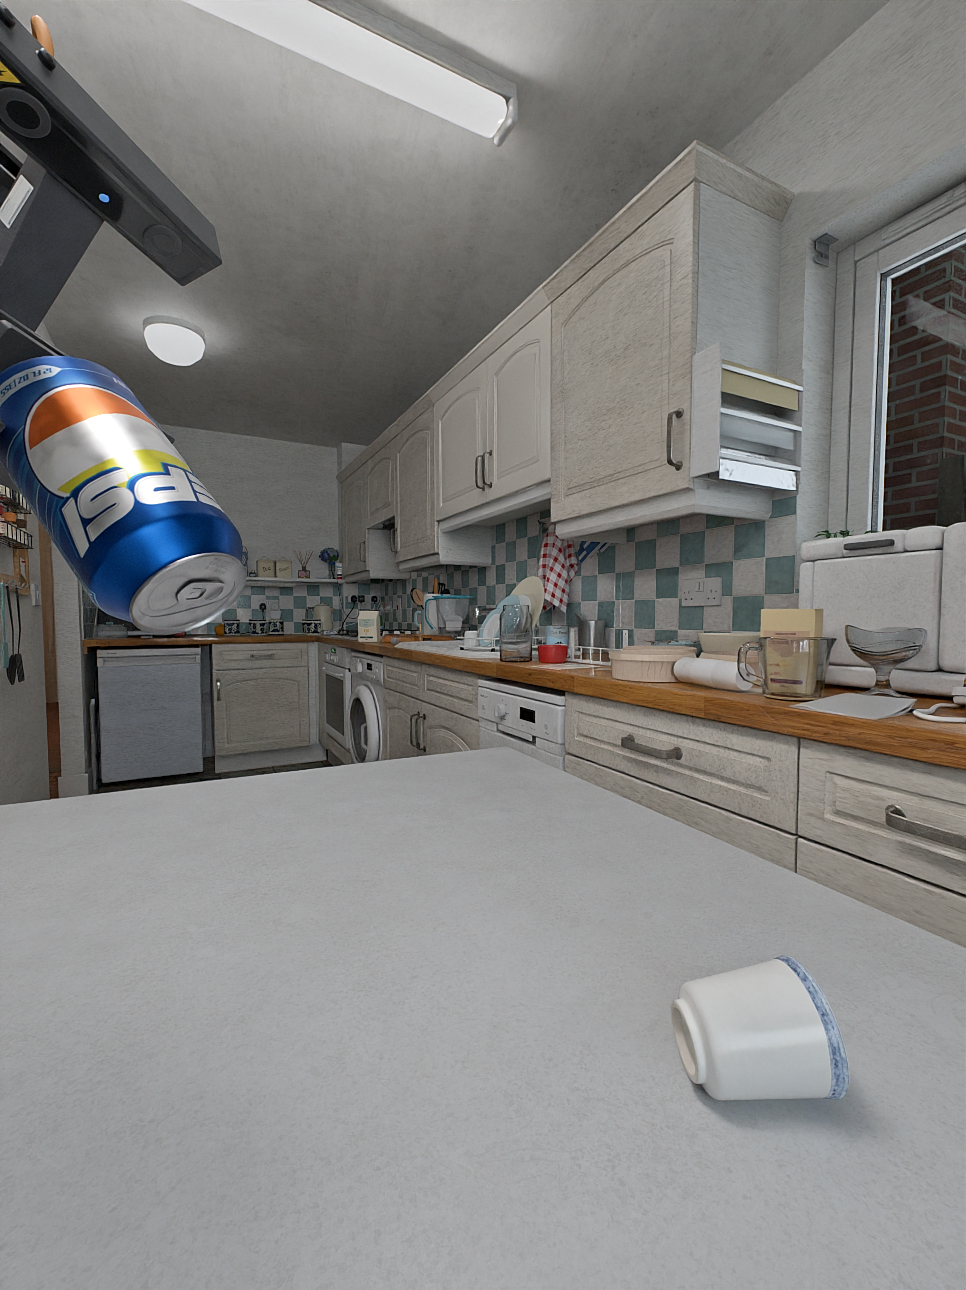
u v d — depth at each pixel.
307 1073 0.390
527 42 1.353
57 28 1.326
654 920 0.583
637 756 1.176
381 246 2.090
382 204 1.878
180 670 3.617
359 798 0.973
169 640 3.560
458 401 2.532
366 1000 0.463
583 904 0.615
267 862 0.722
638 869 0.700
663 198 1.427
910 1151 0.334
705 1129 0.348
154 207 0.284
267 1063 0.399
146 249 0.303
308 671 3.986
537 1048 0.412
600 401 1.673
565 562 2.293
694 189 1.357
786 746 0.878
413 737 2.338
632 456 1.560
